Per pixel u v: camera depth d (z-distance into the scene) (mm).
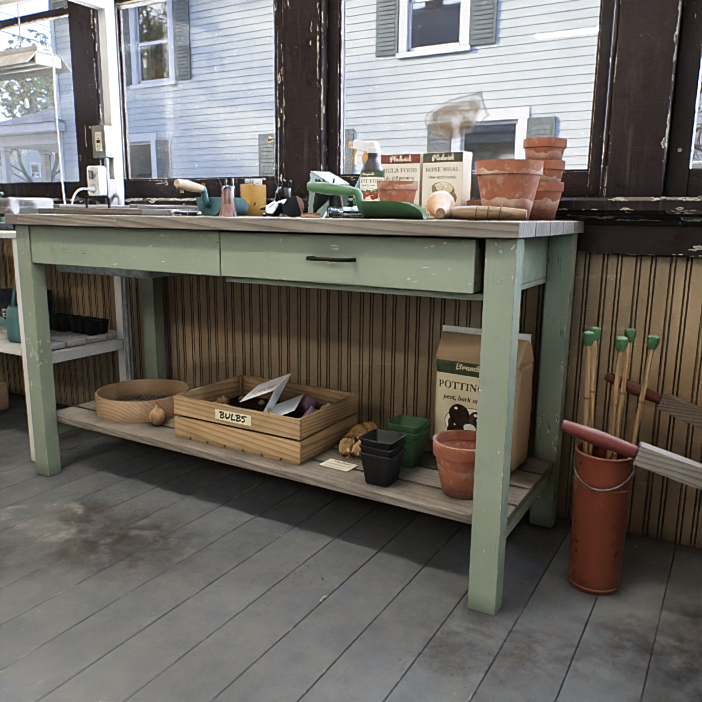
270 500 2082
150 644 1383
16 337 2436
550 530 1904
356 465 1826
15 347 2356
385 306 2167
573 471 1946
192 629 1434
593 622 1475
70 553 1746
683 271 1717
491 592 1485
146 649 1367
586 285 1842
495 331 1380
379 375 2220
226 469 2329
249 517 1964
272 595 1565
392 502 1636
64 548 1770
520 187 1523
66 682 1269
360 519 1959
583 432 1331
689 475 1276
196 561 1713
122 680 1276
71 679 1277
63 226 2003
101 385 2938
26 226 2082
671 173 1737
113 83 2467
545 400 1861
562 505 1980
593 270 1826
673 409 1662
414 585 1614
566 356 1835
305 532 1875
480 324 2015
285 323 2377
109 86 2455
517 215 1388
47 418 2215
